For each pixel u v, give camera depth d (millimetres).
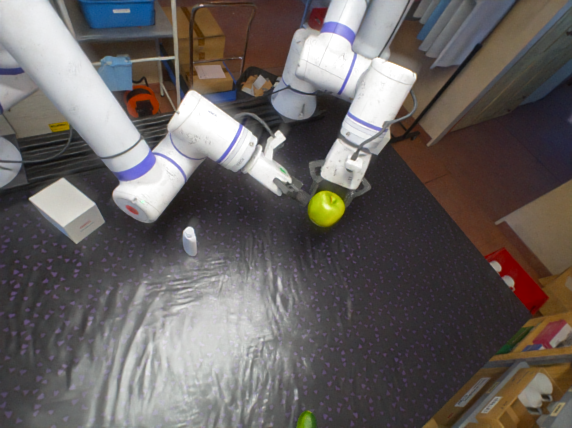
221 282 897
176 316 821
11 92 757
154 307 818
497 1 1783
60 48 428
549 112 3872
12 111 1366
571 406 987
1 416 640
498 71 2210
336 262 1027
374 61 610
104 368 725
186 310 834
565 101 4160
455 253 1179
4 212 844
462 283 1114
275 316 886
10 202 862
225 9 3199
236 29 3064
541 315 2206
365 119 639
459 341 993
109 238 880
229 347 815
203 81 2188
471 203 2628
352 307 960
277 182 672
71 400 681
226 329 835
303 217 1086
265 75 2048
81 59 458
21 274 780
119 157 549
